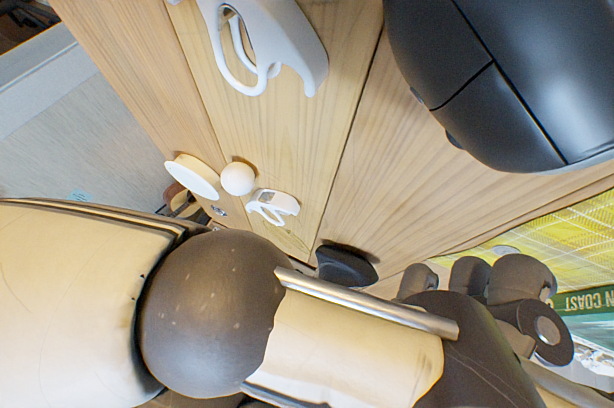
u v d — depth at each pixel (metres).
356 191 0.258
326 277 0.384
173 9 0.170
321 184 0.277
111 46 0.233
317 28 0.139
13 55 0.904
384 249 0.349
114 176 1.370
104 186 1.339
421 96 0.107
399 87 0.146
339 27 0.133
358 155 0.211
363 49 0.138
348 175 0.241
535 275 0.054
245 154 0.295
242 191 0.300
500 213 0.195
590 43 0.064
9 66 0.879
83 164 1.190
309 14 0.135
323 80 0.153
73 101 1.045
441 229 0.249
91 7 0.202
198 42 0.184
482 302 0.068
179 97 0.255
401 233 0.290
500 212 0.195
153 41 0.203
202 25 0.170
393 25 0.096
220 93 0.222
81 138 1.134
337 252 0.391
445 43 0.082
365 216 0.294
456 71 0.085
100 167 1.274
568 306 0.234
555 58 0.067
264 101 0.206
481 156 0.103
